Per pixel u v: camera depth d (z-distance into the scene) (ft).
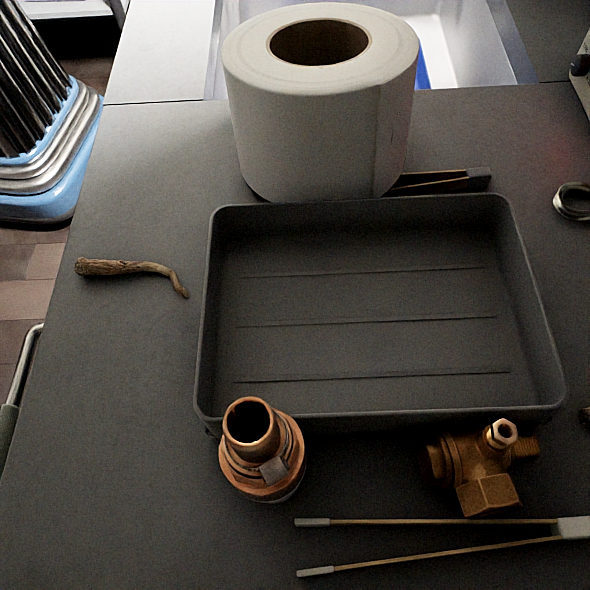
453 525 1.012
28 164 4.771
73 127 5.152
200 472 1.086
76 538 1.029
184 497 1.061
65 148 5.038
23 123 4.671
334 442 1.107
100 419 1.156
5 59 4.319
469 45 2.399
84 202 1.502
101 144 1.629
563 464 1.063
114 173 1.559
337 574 0.976
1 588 0.988
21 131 4.601
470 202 1.272
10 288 4.926
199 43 1.890
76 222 1.463
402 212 1.300
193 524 1.033
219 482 1.073
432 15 2.913
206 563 0.995
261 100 1.136
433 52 2.744
